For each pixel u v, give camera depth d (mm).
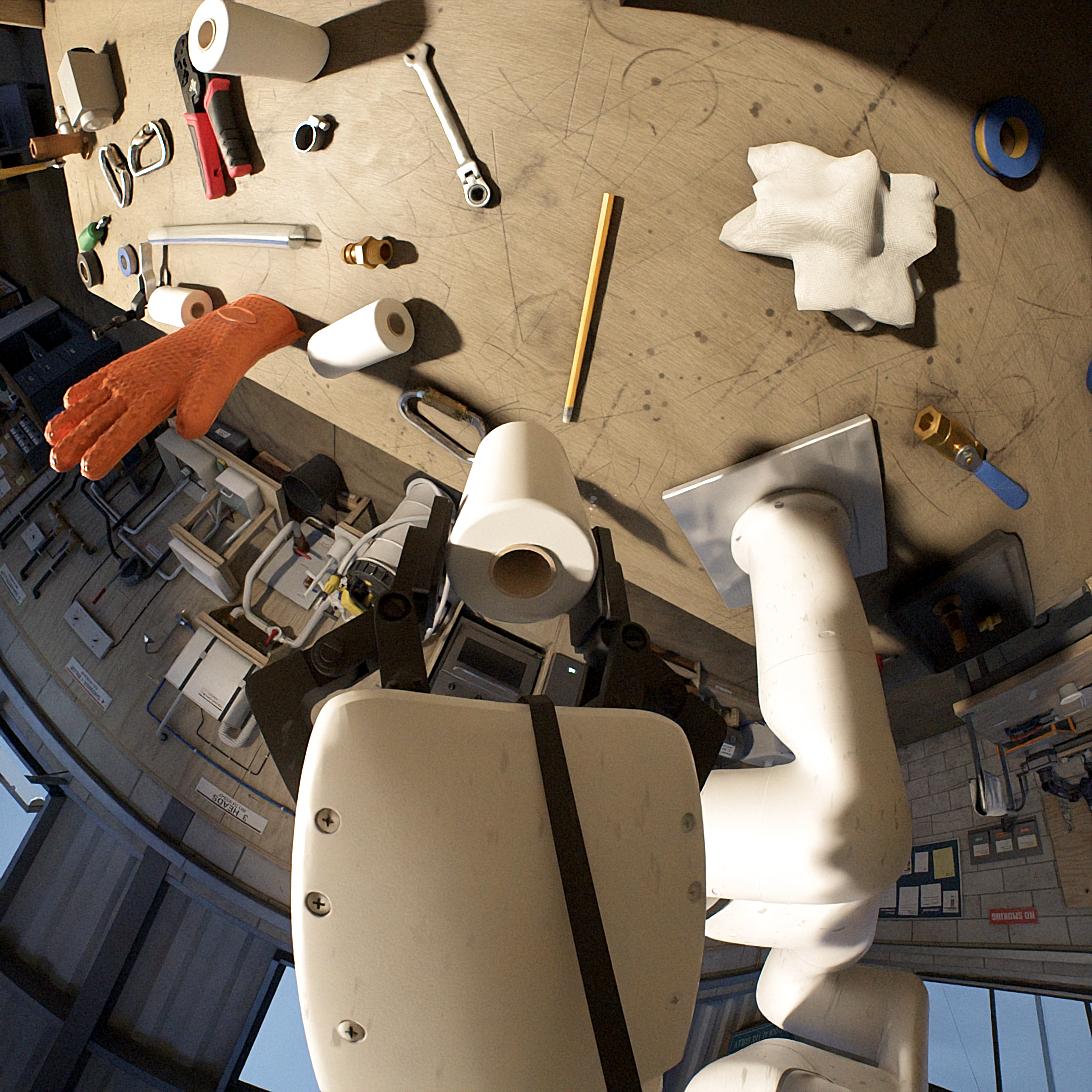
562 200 203
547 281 249
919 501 254
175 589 1640
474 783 66
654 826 67
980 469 172
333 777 60
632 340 263
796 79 95
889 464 247
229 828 1129
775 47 84
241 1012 576
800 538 266
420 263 260
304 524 2239
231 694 1335
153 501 1817
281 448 1972
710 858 155
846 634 196
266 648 1668
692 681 2181
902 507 266
